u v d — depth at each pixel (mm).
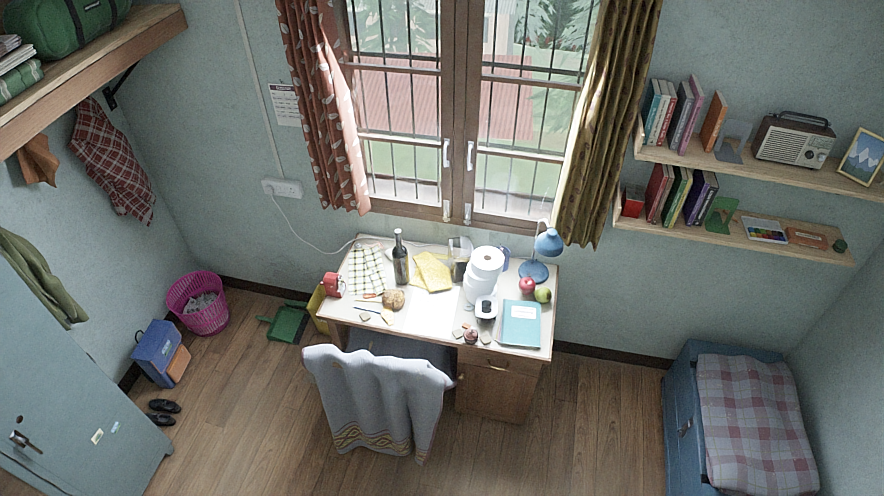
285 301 3082
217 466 2370
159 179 2638
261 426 2535
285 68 1935
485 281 2027
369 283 2264
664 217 1781
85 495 1779
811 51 1367
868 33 1266
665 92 1501
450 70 1764
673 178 1636
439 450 2435
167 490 2269
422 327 2083
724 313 2286
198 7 1816
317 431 2516
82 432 1758
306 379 2744
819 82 1424
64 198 2074
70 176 2088
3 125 1203
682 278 2199
